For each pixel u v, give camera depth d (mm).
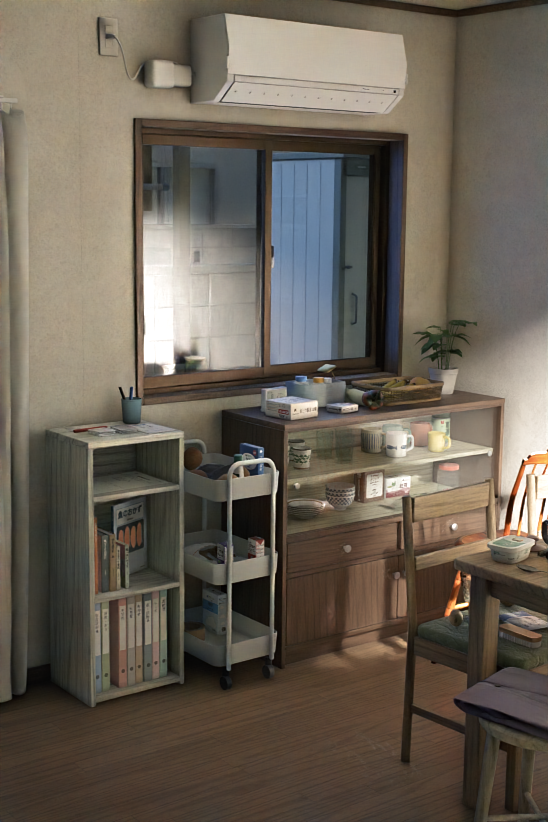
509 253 4925
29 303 4073
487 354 5068
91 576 4011
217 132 4505
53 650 4265
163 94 4267
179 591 4231
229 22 4135
